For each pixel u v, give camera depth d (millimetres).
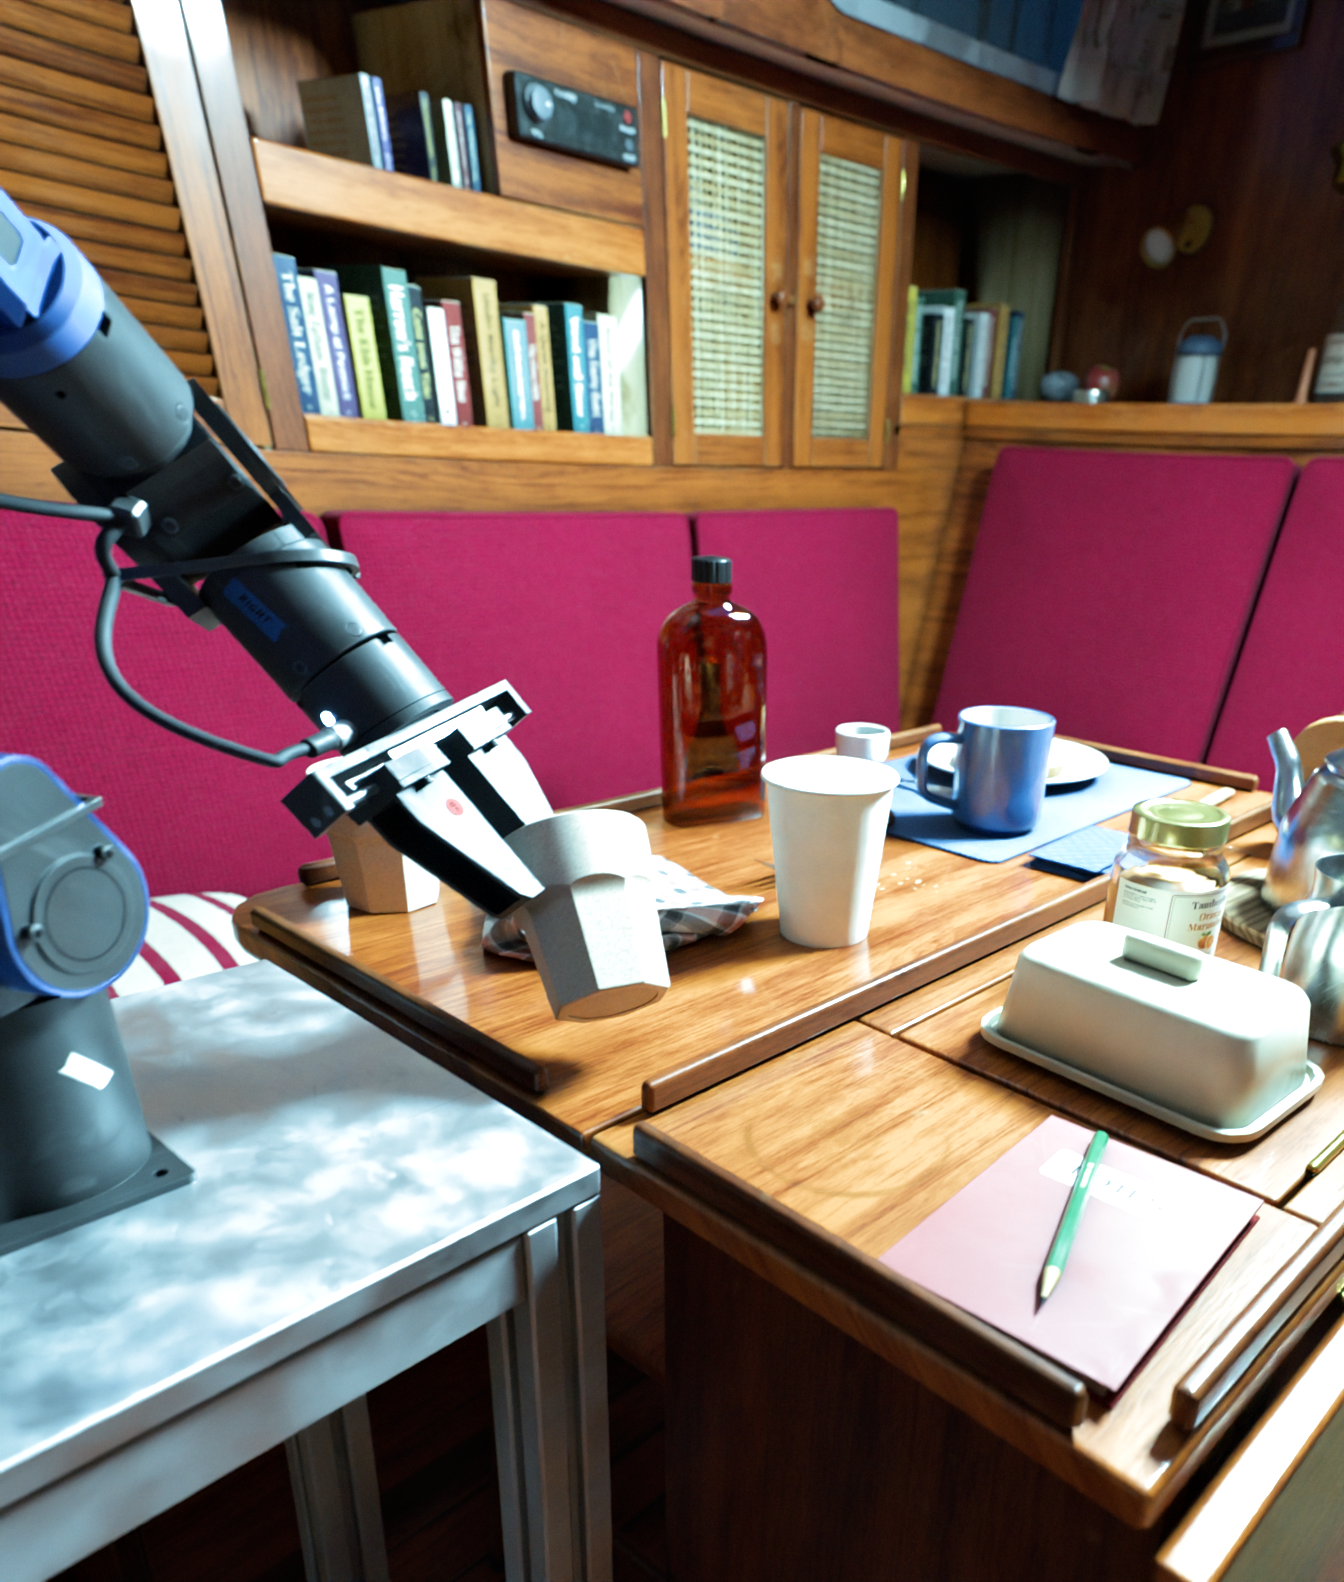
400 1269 460
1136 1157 550
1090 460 2147
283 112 1624
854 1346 537
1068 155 2311
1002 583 2262
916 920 831
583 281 1854
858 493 2202
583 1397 571
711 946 774
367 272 1539
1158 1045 591
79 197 1278
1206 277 2307
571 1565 608
